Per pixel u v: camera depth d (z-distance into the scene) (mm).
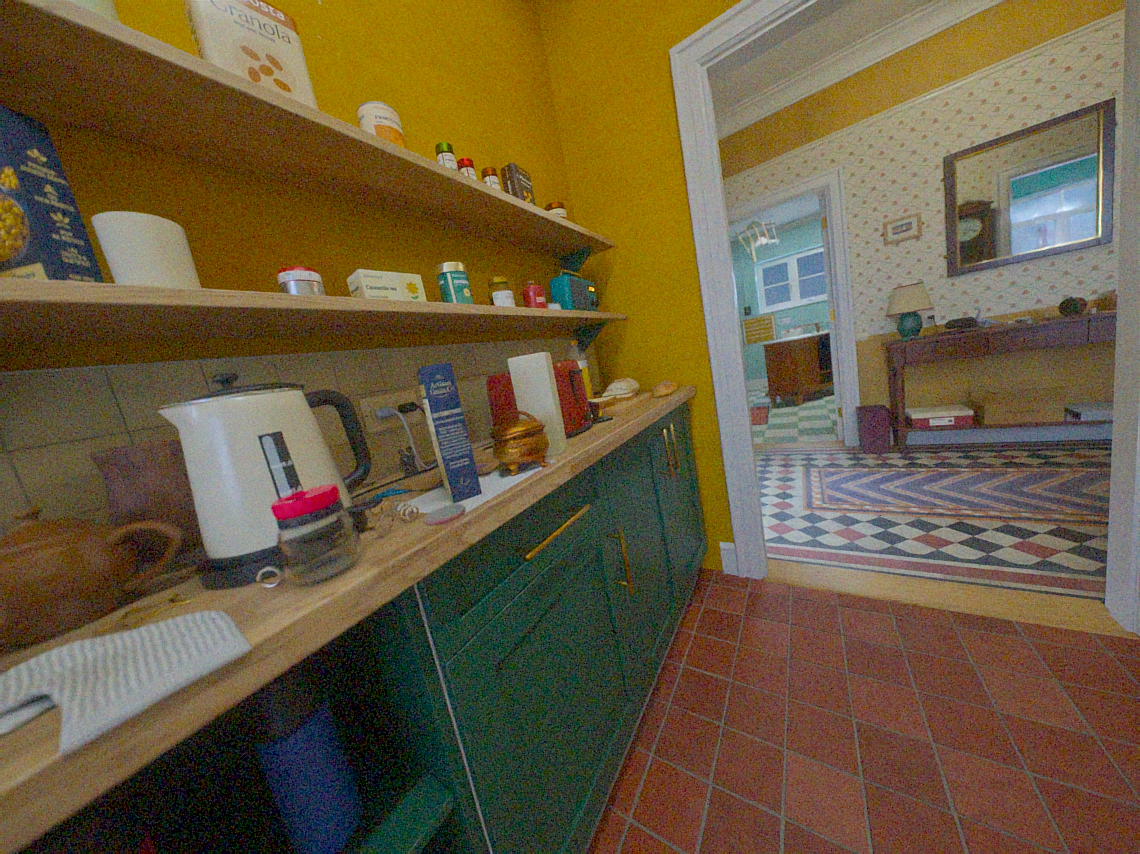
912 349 2372
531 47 1476
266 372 658
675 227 1440
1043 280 2200
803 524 1919
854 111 2480
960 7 2113
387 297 718
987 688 959
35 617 334
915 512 1818
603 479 856
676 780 891
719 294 1389
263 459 406
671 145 1381
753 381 7024
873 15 2137
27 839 196
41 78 429
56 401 469
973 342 2213
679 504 1341
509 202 965
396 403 852
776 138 2743
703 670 1179
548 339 1401
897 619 1225
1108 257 2051
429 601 455
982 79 2150
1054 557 1355
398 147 697
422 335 946
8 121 379
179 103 498
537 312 1029
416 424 902
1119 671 933
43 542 349
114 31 405
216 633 296
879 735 901
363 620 533
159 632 316
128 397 520
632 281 1586
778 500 2242
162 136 545
